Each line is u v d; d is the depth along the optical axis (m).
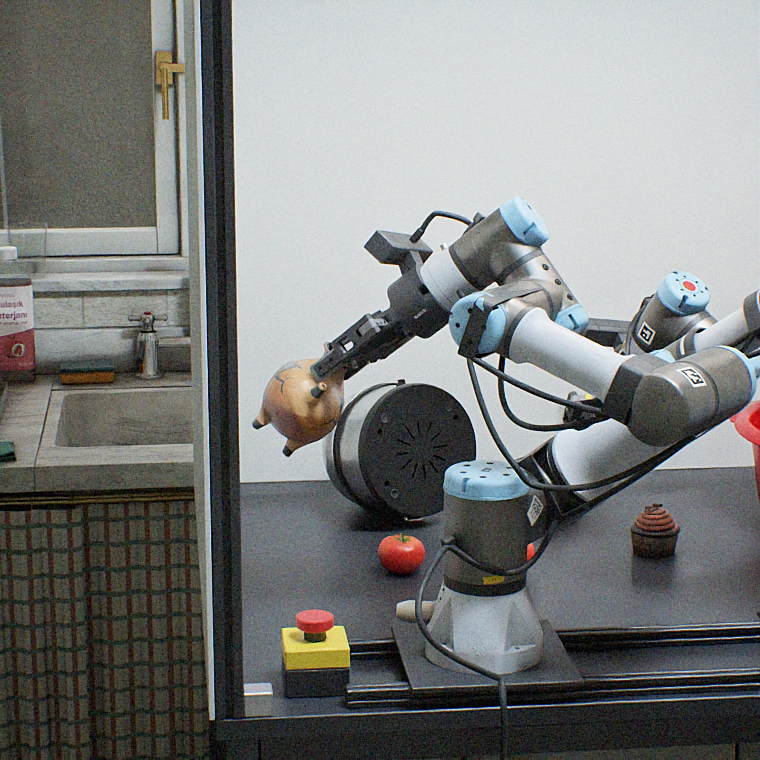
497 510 1.932
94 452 2.842
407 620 2.010
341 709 1.930
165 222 3.413
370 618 2.188
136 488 2.795
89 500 2.833
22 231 3.399
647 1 2.633
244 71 2.591
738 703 1.967
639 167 2.687
